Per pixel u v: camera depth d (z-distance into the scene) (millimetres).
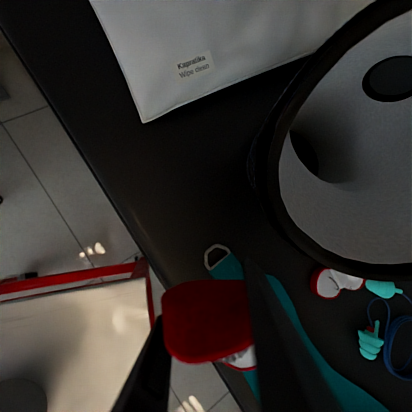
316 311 336
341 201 224
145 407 78
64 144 801
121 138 300
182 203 308
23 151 769
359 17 117
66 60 297
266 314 63
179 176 311
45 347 334
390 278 156
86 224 787
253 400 301
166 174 307
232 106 343
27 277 678
